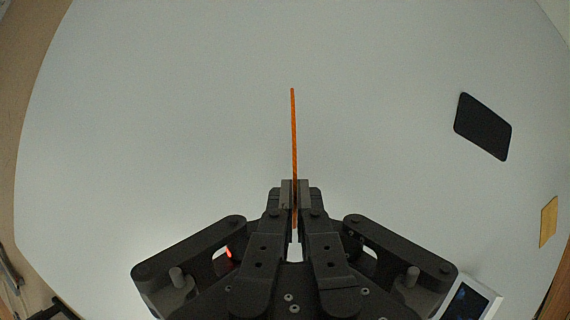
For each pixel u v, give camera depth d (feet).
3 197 3.707
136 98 1.217
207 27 1.209
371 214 1.192
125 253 1.221
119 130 1.220
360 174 1.193
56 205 1.234
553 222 1.128
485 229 1.174
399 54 1.187
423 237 1.185
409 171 1.187
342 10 1.193
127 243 1.220
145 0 1.218
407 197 1.187
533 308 1.147
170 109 1.213
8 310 3.836
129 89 1.219
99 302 1.229
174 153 1.212
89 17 1.229
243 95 1.204
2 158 3.703
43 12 3.673
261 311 0.201
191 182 1.210
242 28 1.204
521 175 1.166
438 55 1.181
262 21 1.202
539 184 1.159
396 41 1.187
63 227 1.233
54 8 3.658
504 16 1.163
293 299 0.244
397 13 1.186
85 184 1.226
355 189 1.193
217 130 1.207
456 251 1.179
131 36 1.219
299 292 0.253
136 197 1.218
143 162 1.216
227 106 1.206
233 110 1.205
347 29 1.193
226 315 0.222
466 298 1.015
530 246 1.160
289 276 0.277
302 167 1.199
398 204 1.188
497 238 1.171
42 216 1.240
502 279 1.167
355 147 1.193
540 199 1.158
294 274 0.280
